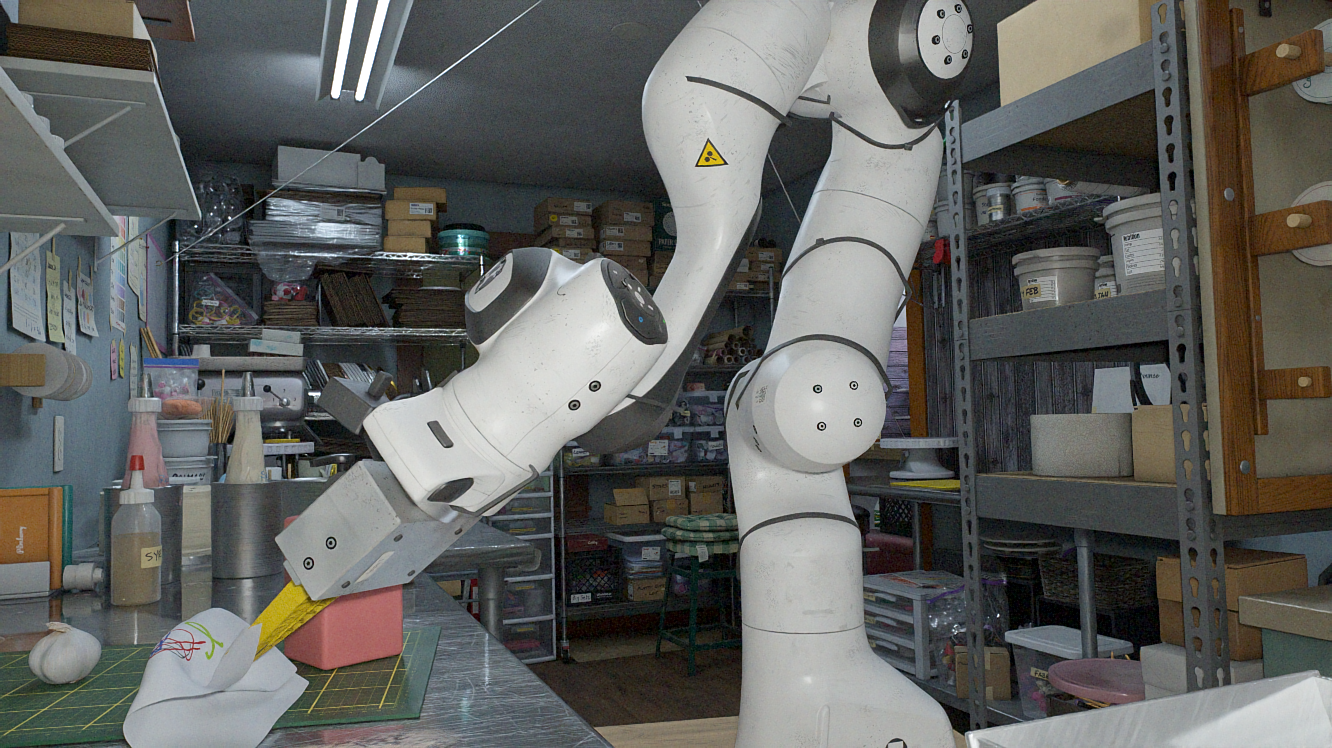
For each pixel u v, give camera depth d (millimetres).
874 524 4837
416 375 4782
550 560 4590
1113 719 213
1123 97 1324
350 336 4533
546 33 3130
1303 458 1253
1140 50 1298
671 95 724
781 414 750
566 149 4447
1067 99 1418
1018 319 1511
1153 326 1279
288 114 3867
